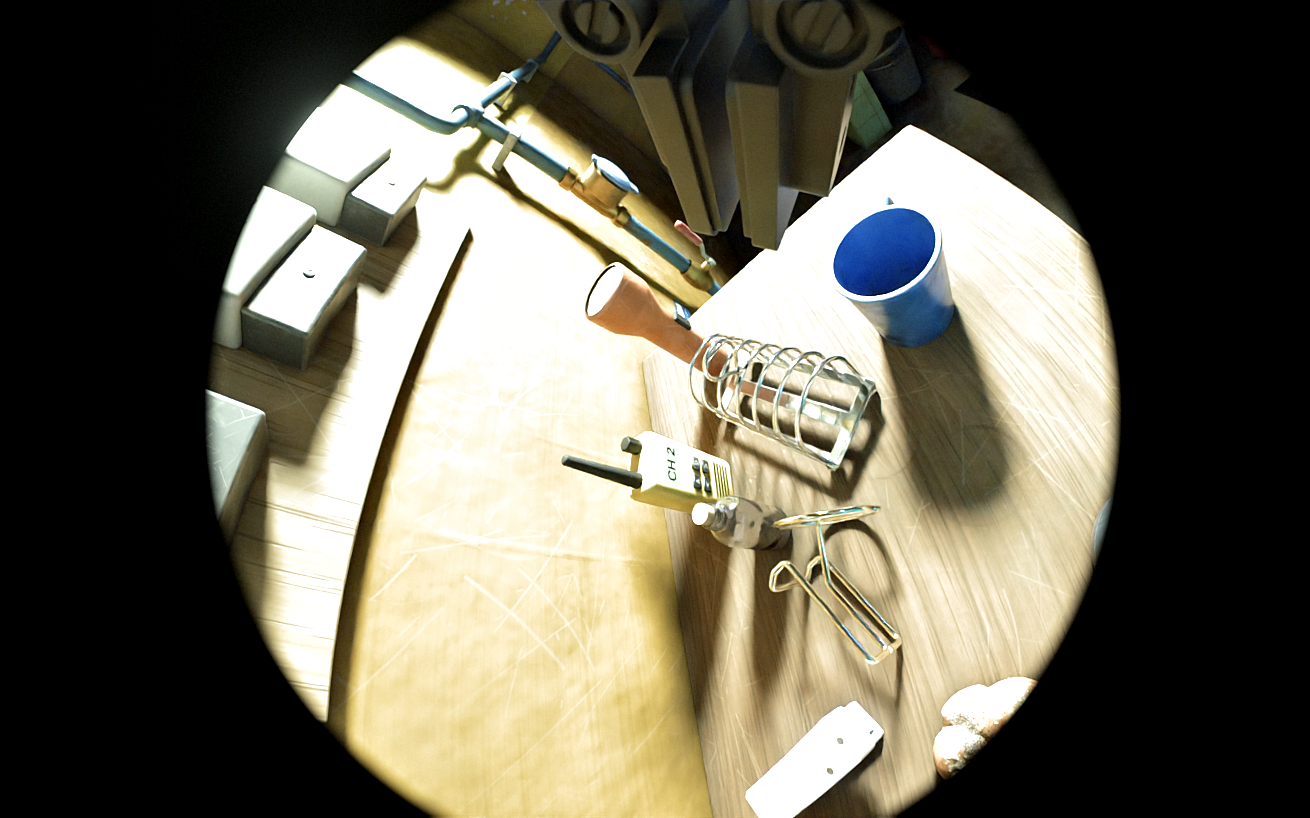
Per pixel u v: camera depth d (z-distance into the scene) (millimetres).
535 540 305
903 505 247
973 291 247
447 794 159
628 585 345
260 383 189
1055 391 187
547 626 270
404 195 318
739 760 261
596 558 338
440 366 325
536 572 290
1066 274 192
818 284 369
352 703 156
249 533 151
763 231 64
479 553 265
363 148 289
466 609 236
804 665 258
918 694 193
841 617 252
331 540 185
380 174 307
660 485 296
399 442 263
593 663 278
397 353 282
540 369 418
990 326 231
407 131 465
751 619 306
